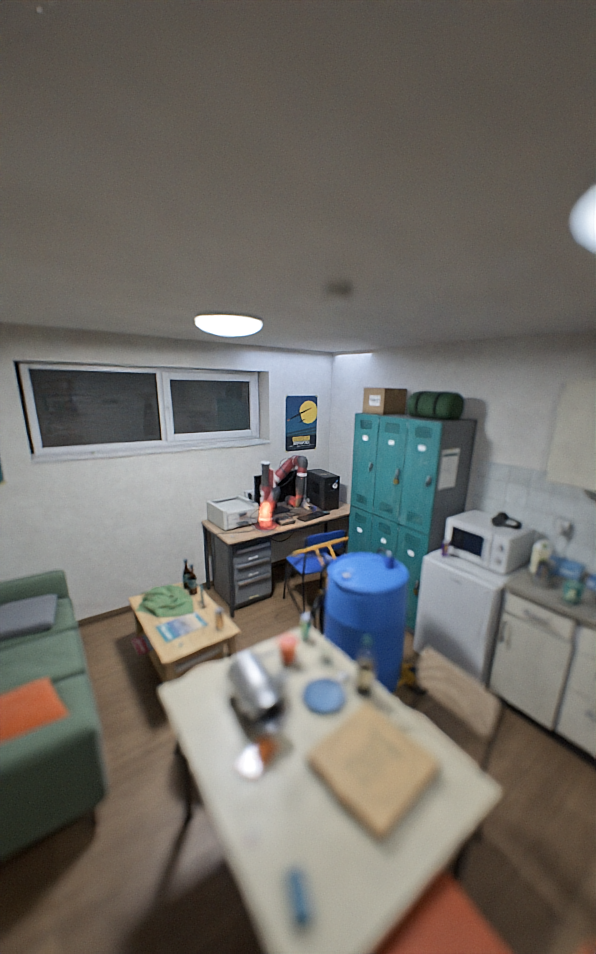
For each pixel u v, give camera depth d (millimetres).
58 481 2859
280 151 570
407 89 445
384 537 3241
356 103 469
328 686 1663
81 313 2036
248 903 1519
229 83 442
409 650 2994
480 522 2650
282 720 1451
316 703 1574
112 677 2653
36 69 429
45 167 628
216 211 776
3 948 1384
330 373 4147
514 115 483
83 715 1659
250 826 1136
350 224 824
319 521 3708
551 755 2163
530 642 2234
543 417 2507
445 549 2668
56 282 1386
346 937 913
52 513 2885
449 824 1153
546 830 1795
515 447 2682
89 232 904
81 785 1632
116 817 1806
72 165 621
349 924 935
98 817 1804
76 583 3102
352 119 498
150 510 3324
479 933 1134
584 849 1724
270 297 1547
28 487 2756
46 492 2830
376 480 3217
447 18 358
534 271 1123
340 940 907
